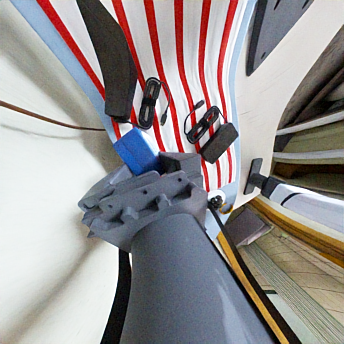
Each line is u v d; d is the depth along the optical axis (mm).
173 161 67
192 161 61
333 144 737
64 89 158
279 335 417
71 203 110
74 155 136
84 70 102
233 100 144
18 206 76
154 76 112
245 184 335
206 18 97
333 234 615
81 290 91
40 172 91
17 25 153
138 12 90
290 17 131
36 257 76
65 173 113
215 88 130
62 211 96
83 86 107
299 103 844
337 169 968
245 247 1664
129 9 90
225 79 123
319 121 592
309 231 628
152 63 104
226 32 103
